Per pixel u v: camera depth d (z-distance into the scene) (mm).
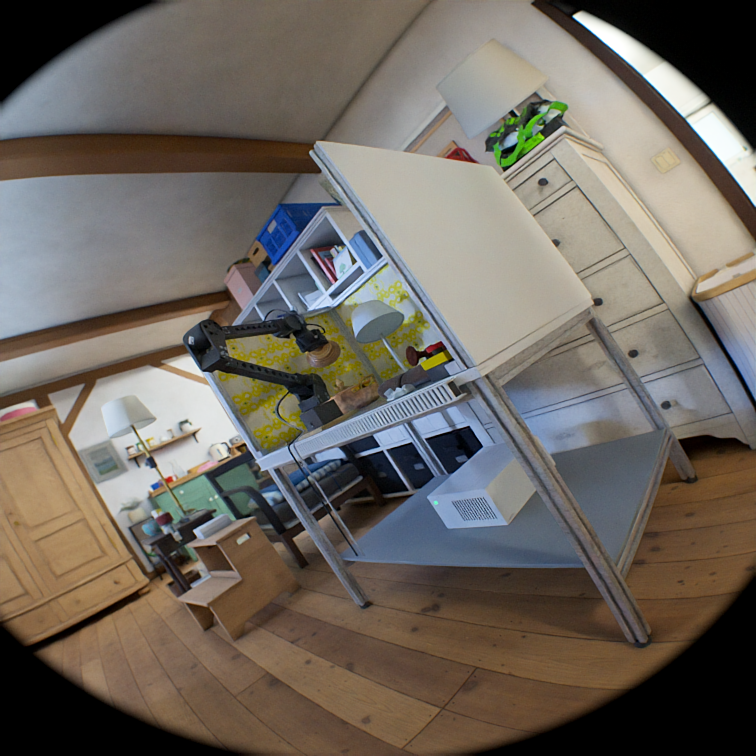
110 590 2899
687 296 1096
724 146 3449
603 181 1153
